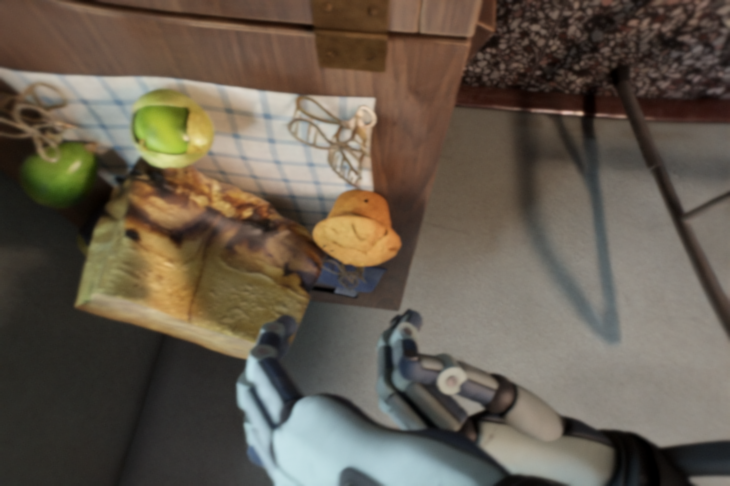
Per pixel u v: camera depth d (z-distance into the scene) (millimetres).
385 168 398
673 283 1070
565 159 1212
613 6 1054
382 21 264
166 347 1021
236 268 416
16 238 597
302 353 1012
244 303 414
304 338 1025
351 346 1017
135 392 930
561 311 1045
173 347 1021
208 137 333
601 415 955
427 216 1148
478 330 1029
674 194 971
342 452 163
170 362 1008
